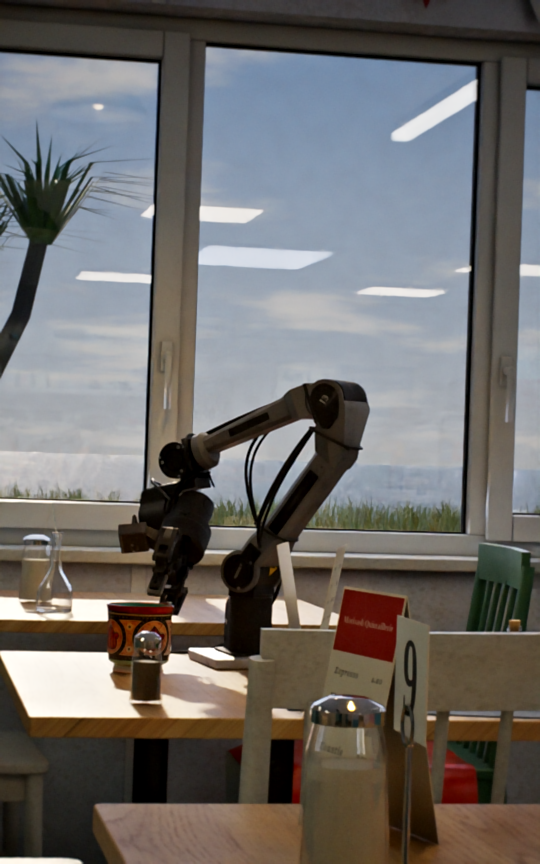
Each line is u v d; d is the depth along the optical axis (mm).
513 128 4502
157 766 3793
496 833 1579
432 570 4338
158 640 2316
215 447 2832
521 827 1609
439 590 4370
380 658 1523
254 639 2783
